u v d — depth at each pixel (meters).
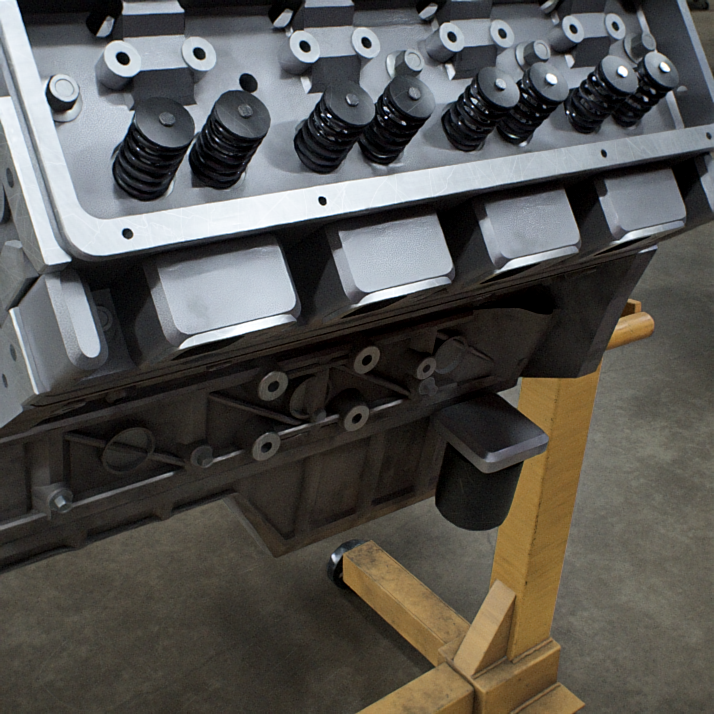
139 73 0.527
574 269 0.800
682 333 2.640
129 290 0.533
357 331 0.832
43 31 0.518
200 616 1.724
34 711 1.544
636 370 2.468
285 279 0.547
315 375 0.817
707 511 1.975
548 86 0.640
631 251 0.806
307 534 0.989
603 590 1.777
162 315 0.510
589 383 1.245
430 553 1.867
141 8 0.526
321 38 0.592
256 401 0.807
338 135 0.561
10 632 1.692
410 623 1.598
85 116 0.520
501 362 0.960
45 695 1.572
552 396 1.222
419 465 1.052
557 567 1.368
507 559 1.353
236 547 1.884
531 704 1.421
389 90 0.577
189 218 0.499
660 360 2.512
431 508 1.986
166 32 0.538
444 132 0.647
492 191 0.638
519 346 0.942
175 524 1.945
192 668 1.620
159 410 0.750
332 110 0.550
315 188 0.541
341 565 1.738
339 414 0.858
